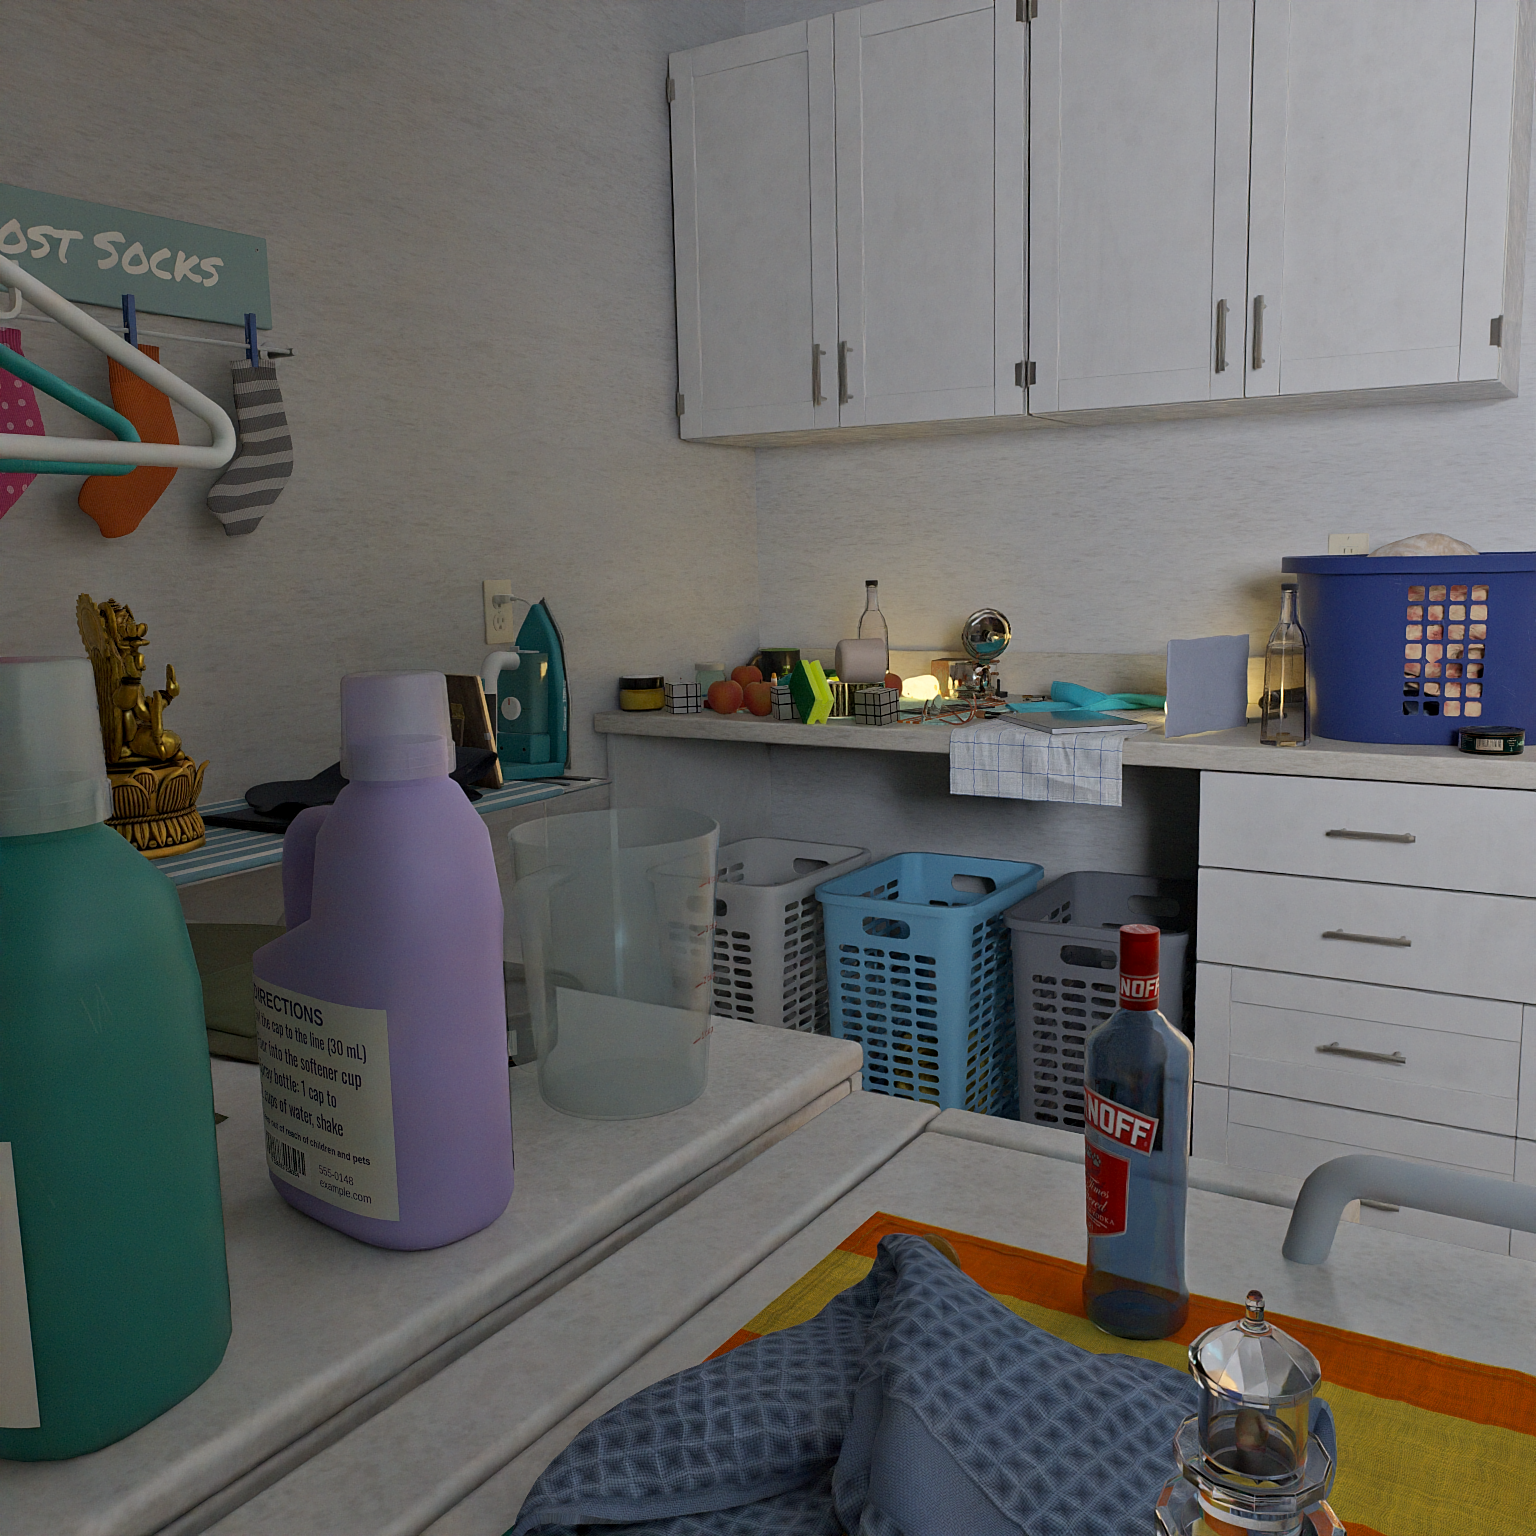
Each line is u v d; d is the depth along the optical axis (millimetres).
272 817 1842
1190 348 2407
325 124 2181
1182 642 2248
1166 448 2760
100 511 1846
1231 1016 2238
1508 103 2112
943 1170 692
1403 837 2033
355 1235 627
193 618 2036
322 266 2192
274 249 2116
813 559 3205
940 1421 419
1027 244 2545
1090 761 2268
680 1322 570
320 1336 556
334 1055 614
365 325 2270
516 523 2592
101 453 541
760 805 3309
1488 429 2466
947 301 2624
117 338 545
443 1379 525
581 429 2730
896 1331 452
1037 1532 396
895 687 2741
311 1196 640
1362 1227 626
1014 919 2444
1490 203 2142
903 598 3100
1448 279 2191
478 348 2485
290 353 2087
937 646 3072
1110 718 2442
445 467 2435
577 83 2663
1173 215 2392
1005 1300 570
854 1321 514
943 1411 422
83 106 1854
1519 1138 2043
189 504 2020
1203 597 2761
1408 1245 609
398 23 2291
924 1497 397
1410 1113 2109
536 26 2561
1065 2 2439
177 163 1973
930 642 3080
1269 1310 560
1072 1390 440
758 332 2842
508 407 2557
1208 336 2389
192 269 1987
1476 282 2165
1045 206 2497
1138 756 2233
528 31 2545
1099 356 2490
